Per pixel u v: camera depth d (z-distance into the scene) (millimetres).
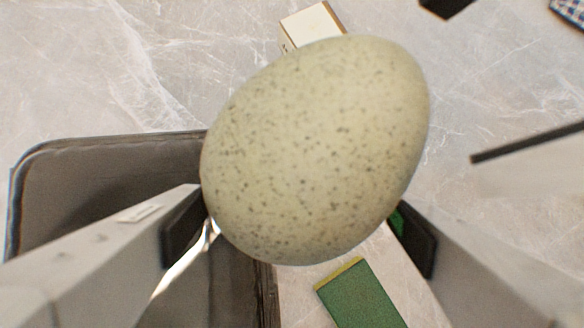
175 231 74
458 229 70
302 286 309
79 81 328
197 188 96
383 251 322
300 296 307
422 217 79
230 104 77
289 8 366
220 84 341
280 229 71
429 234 73
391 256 322
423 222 78
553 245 339
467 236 66
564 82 378
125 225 64
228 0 361
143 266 63
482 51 377
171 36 347
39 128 316
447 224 73
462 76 368
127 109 327
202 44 348
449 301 64
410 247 81
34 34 334
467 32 380
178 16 352
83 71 331
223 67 345
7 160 308
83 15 342
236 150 70
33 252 51
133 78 334
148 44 343
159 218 69
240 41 352
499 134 358
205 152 81
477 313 55
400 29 373
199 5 357
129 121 325
